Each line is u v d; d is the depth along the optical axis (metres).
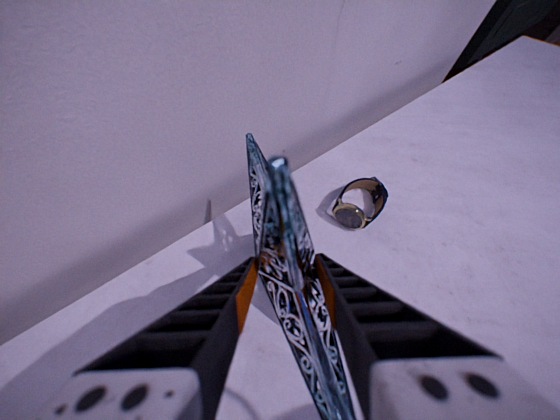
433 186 0.290
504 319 0.205
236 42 0.173
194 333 0.056
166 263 0.245
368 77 0.325
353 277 0.087
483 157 0.315
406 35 0.307
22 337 0.210
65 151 0.155
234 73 0.191
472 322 0.205
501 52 0.478
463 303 0.214
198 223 0.328
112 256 0.264
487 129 0.346
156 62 0.150
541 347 0.193
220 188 0.299
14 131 0.131
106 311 0.221
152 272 0.240
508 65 0.448
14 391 0.188
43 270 0.217
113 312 0.220
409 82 0.426
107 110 0.153
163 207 0.257
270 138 0.287
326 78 0.269
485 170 0.302
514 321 0.204
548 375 0.182
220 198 0.316
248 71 0.197
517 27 0.678
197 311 0.068
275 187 0.051
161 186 0.232
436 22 0.330
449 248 0.244
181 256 0.249
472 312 0.209
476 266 0.232
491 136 0.338
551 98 0.384
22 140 0.137
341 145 0.338
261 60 0.197
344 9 0.212
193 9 0.142
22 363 0.199
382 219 0.266
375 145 0.336
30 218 0.174
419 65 0.399
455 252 0.241
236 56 0.181
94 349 0.203
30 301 0.236
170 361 0.056
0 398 0.186
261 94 0.225
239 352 0.198
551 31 1.008
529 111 0.367
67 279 0.246
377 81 0.349
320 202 0.283
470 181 0.293
